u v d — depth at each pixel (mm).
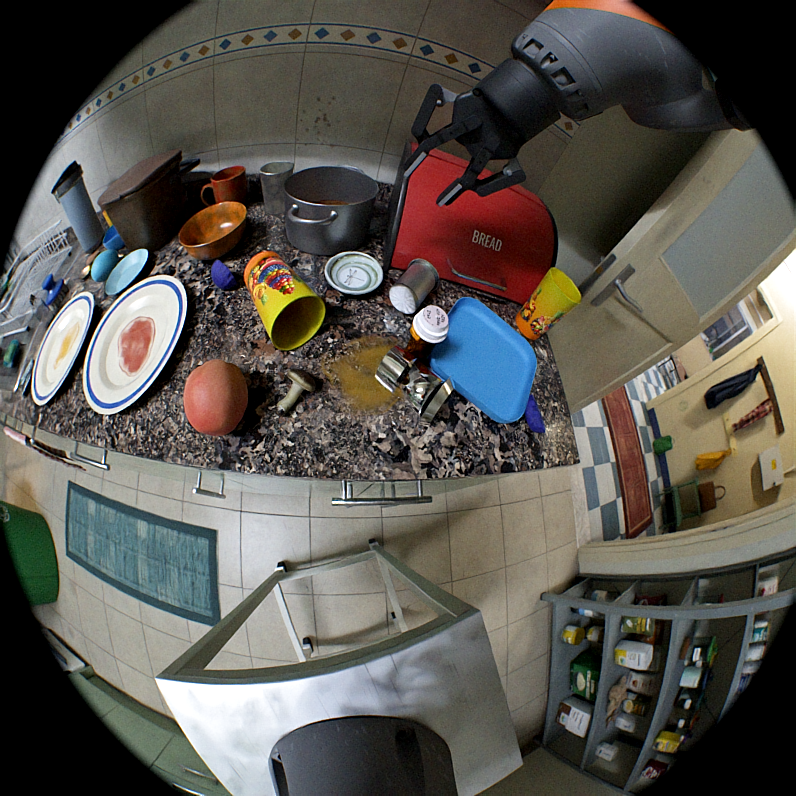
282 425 278
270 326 257
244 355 292
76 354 161
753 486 744
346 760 92
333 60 204
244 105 232
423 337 281
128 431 197
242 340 298
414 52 206
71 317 170
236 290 321
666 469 1908
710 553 458
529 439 377
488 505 1250
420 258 404
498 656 930
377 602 928
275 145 339
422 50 202
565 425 415
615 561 996
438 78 256
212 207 304
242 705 118
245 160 345
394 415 326
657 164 285
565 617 976
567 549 1280
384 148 397
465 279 443
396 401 334
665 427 1992
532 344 465
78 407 159
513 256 411
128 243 239
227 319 301
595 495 1504
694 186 183
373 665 188
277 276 265
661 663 438
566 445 399
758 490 670
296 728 125
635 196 404
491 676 207
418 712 170
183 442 227
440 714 173
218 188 309
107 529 548
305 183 366
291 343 313
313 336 332
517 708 789
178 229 327
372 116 327
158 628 498
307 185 373
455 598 298
